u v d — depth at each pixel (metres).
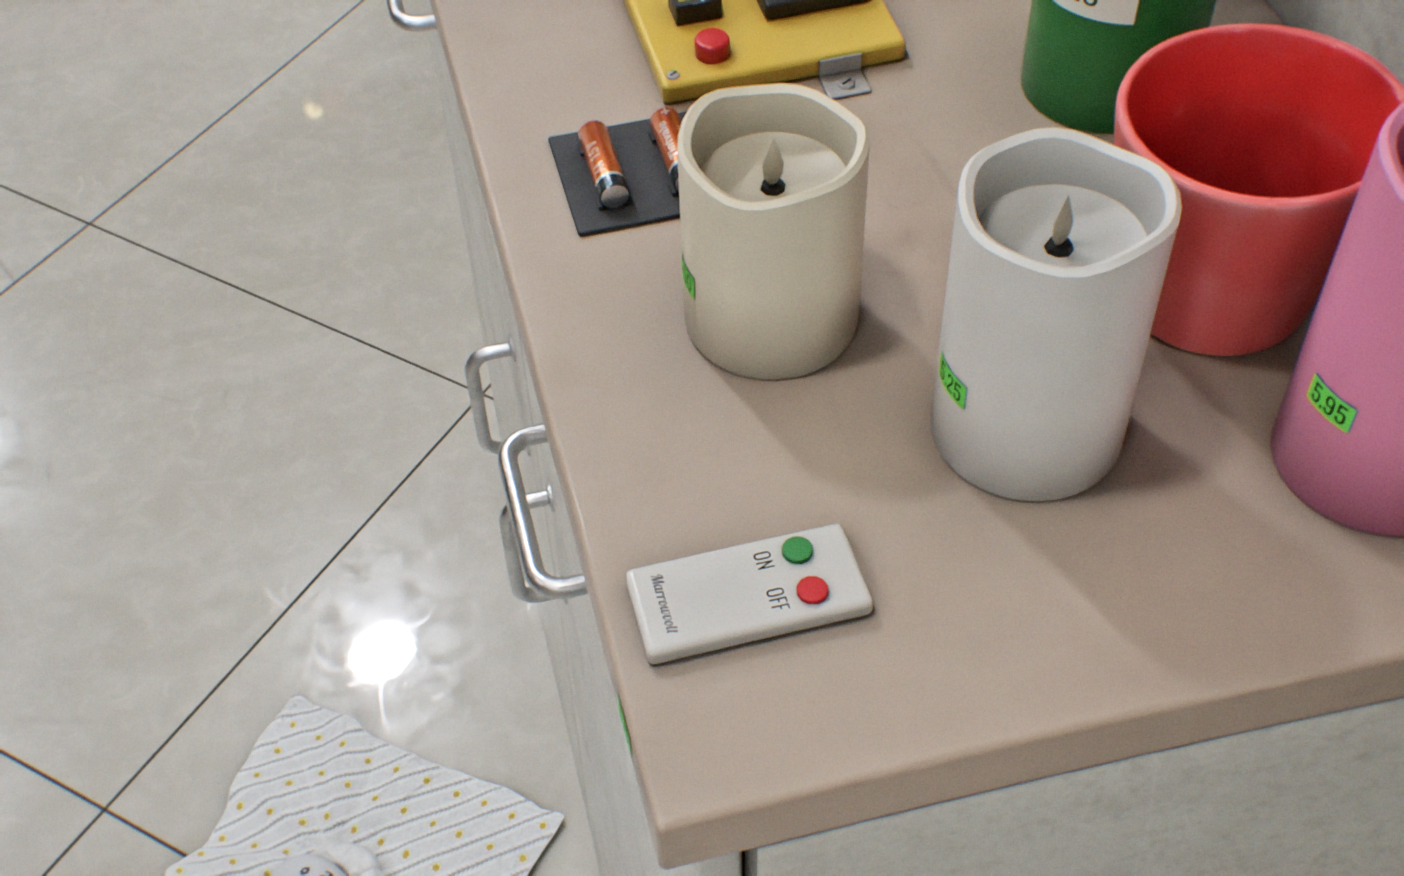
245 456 1.883
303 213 2.155
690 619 0.607
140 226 2.145
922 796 0.591
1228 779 0.639
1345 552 0.631
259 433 1.906
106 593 1.764
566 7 0.878
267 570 1.776
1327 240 0.638
